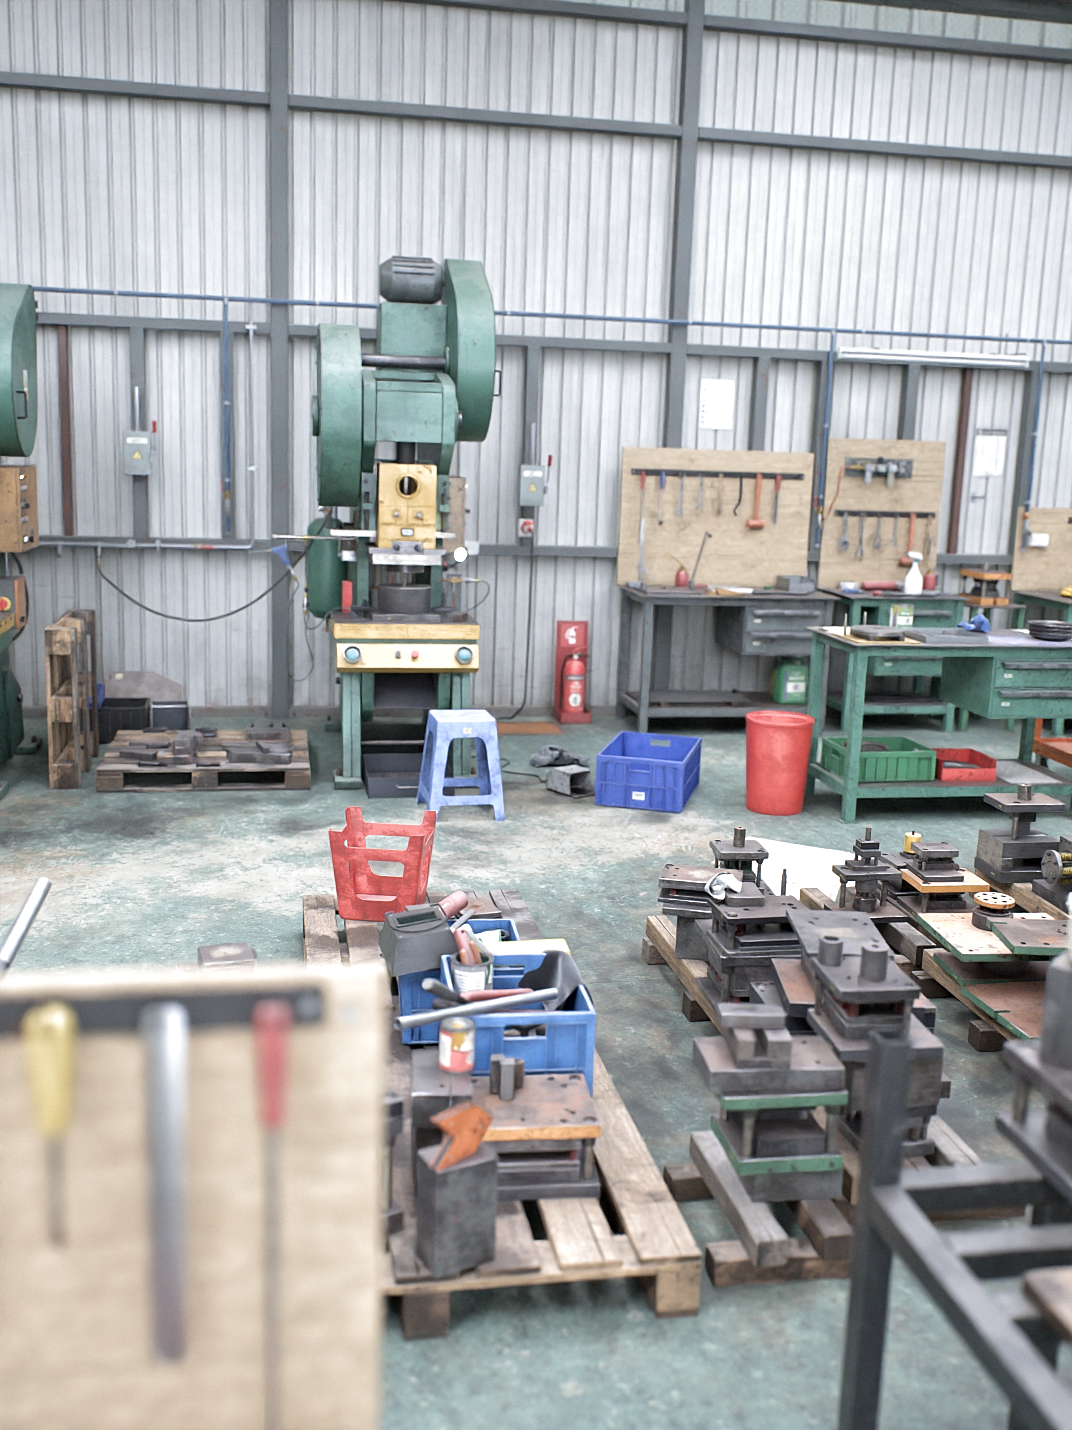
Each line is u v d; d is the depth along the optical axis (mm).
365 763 7126
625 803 6606
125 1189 1200
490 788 6591
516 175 8168
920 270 8725
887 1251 2145
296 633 8454
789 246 8544
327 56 7854
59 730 6779
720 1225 3077
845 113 8447
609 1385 2540
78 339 7903
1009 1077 3865
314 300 8103
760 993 3525
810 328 8515
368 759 7125
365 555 7227
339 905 4542
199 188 7873
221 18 7733
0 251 7740
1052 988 2199
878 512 8853
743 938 3823
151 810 6289
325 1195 1236
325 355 6415
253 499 8125
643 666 8177
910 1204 2079
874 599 8445
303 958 4568
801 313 8640
